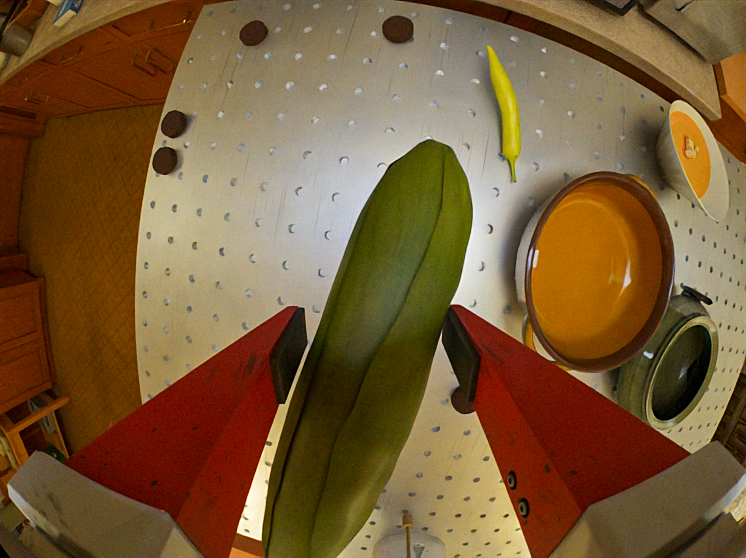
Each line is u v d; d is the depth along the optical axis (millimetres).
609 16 331
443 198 79
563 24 363
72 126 1284
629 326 361
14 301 1091
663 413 394
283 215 413
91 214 1348
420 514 469
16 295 1112
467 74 377
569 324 403
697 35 256
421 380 79
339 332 76
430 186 80
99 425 1553
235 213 416
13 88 536
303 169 404
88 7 353
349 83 387
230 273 427
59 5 343
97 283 1398
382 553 450
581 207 382
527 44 364
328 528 68
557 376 55
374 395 72
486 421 61
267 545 71
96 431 1568
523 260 341
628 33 333
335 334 77
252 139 402
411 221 77
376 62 381
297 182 407
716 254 383
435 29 369
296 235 416
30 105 825
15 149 1157
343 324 77
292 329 81
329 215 411
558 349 340
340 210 409
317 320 429
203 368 58
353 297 77
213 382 53
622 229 379
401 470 456
